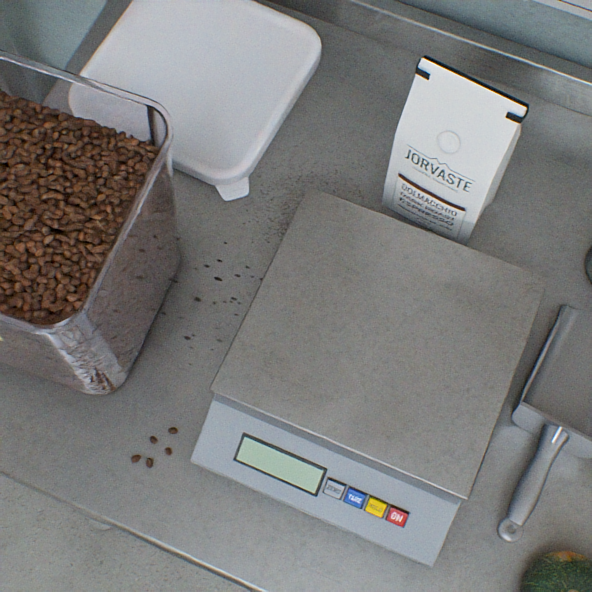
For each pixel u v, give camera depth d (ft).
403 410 2.697
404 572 2.735
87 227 2.499
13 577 5.582
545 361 2.945
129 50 3.367
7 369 2.970
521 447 2.872
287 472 2.734
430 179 2.848
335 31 3.451
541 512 2.798
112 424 2.902
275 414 2.694
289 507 2.806
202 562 2.749
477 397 2.711
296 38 3.384
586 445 2.734
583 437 2.696
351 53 3.415
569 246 3.124
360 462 2.691
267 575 2.733
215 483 2.834
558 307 3.043
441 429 2.676
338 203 2.947
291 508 2.805
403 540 2.691
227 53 3.361
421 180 2.880
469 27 3.257
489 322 2.797
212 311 3.041
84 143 2.601
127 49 3.369
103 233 2.504
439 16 3.275
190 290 3.069
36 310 2.420
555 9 3.082
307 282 2.847
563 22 3.118
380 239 2.900
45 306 2.413
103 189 2.539
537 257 3.109
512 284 2.843
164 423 2.903
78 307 2.423
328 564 2.744
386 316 2.805
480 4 3.205
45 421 2.907
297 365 2.749
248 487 2.800
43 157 2.567
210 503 2.811
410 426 2.680
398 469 2.635
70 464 2.856
